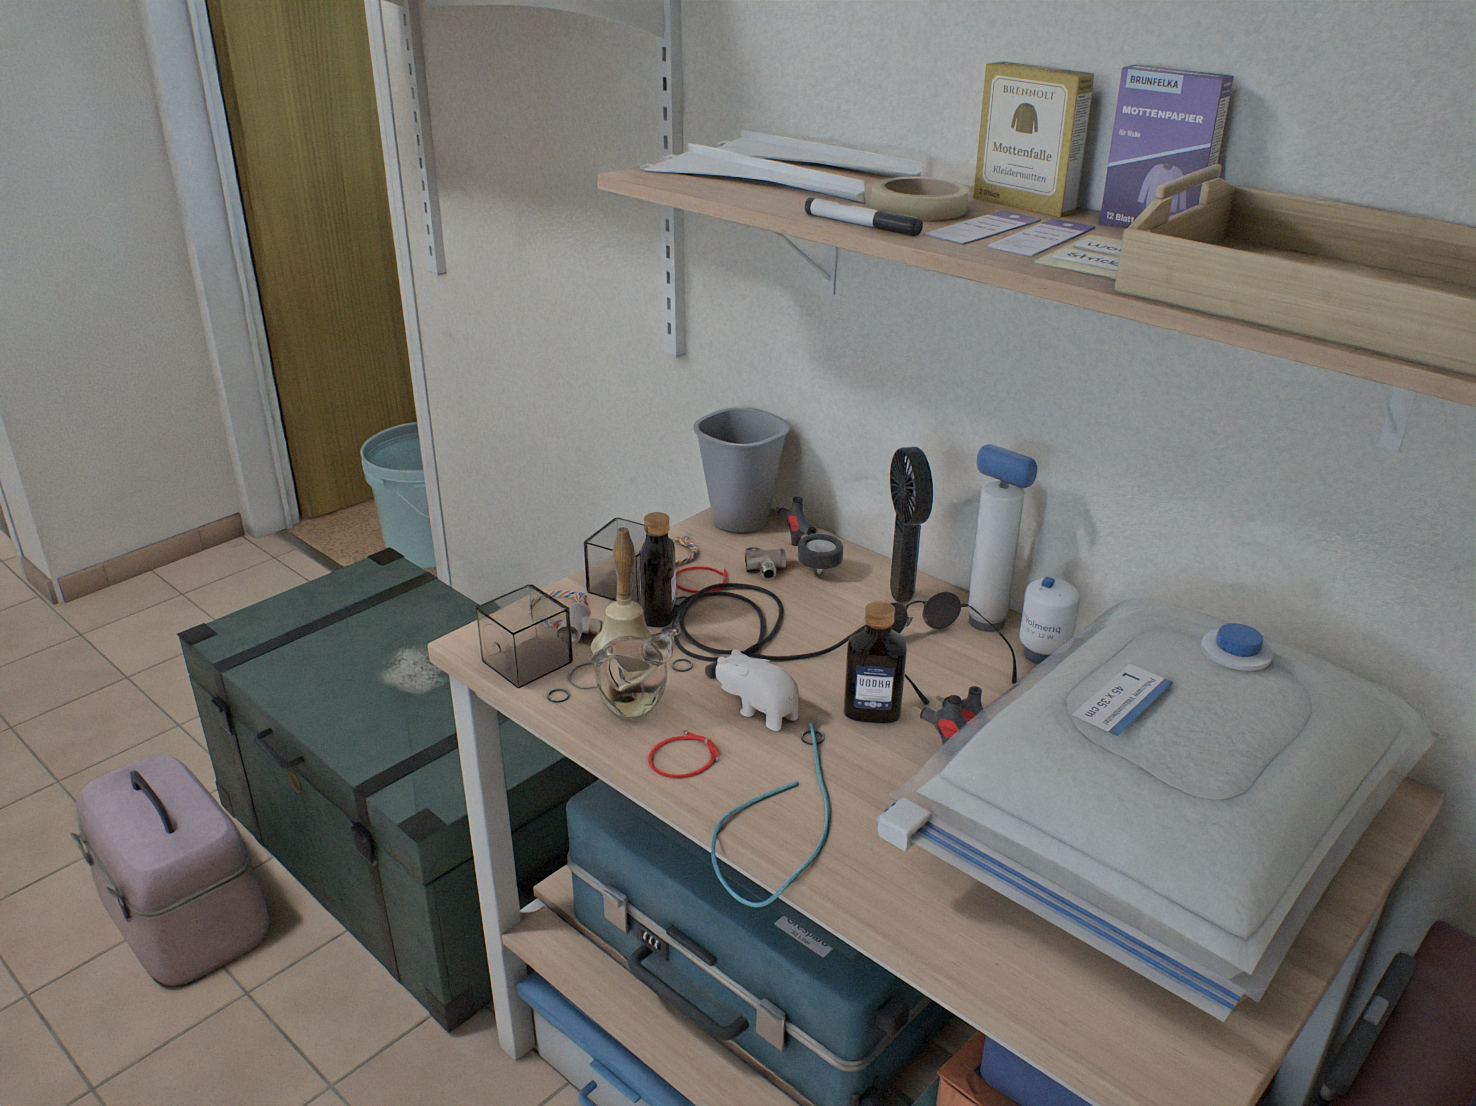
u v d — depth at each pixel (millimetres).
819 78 1486
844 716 1370
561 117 1830
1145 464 1374
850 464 1683
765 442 1648
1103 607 1482
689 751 1315
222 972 1982
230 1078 1807
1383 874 1155
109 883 1953
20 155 2566
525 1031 1829
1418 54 1046
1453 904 1307
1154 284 1025
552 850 1898
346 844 1889
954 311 1475
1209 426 1305
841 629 1524
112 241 2767
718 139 1633
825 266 1581
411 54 1993
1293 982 1043
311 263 3061
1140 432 1363
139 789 2008
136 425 2956
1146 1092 950
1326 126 1118
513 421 2212
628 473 2034
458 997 1855
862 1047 1374
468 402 2292
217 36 2739
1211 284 993
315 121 2933
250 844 2242
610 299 1904
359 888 1921
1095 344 1362
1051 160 1257
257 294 3009
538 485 2231
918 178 1319
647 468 1994
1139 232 1018
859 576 1636
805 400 1698
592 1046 1665
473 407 2286
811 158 1469
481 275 2116
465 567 2528
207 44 2715
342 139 2994
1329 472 1233
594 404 2029
